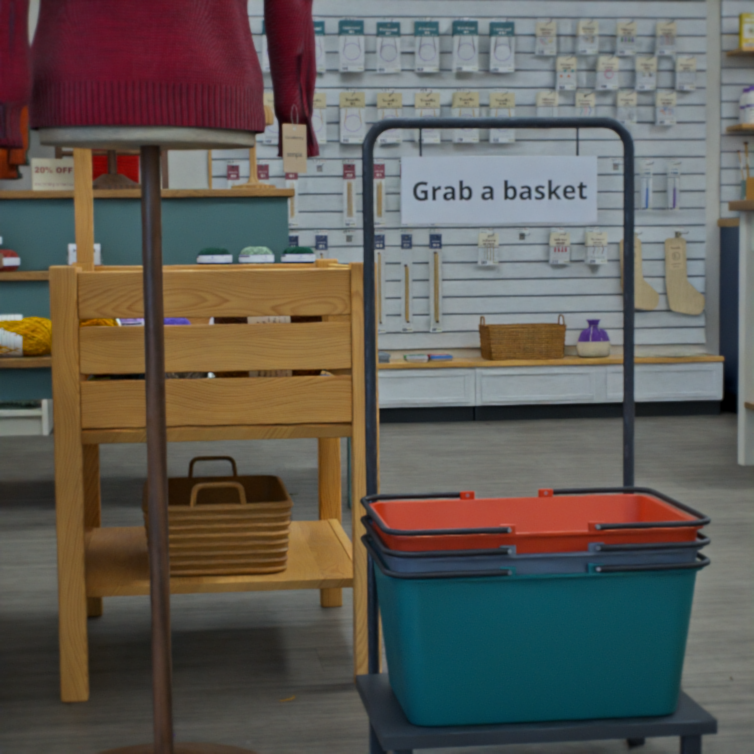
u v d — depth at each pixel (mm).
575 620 2227
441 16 7212
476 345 7339
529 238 7330
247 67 2272
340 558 3081
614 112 7332
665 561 2231
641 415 7236
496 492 5110
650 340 7437
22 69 2116
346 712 2736
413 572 2174
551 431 6725
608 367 7171
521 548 2205
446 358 7122
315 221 7206
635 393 7193
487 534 2190
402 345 7298
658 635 2246
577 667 2240
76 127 2167
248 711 2748
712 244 7456
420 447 6251
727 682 2893
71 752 2537
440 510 2477
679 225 7408
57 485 2782
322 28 7088
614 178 7356
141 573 2962
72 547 2793
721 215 7431
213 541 2919
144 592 2860
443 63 7220
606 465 5693
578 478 5390
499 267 7324
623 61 7319
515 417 7166
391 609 2280
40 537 4414
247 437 2825
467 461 5838
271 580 2887
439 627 2205
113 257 4980
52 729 2659
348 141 7118
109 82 2151
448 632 2208
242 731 2636
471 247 7301
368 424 2493
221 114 2233
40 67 2173
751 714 2697
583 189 2510
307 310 2816
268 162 7160
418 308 7293
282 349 2816
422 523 2473
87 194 3391
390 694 2400
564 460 5835
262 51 7066
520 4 7241
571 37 7281
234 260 5026
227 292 2797
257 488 3267
